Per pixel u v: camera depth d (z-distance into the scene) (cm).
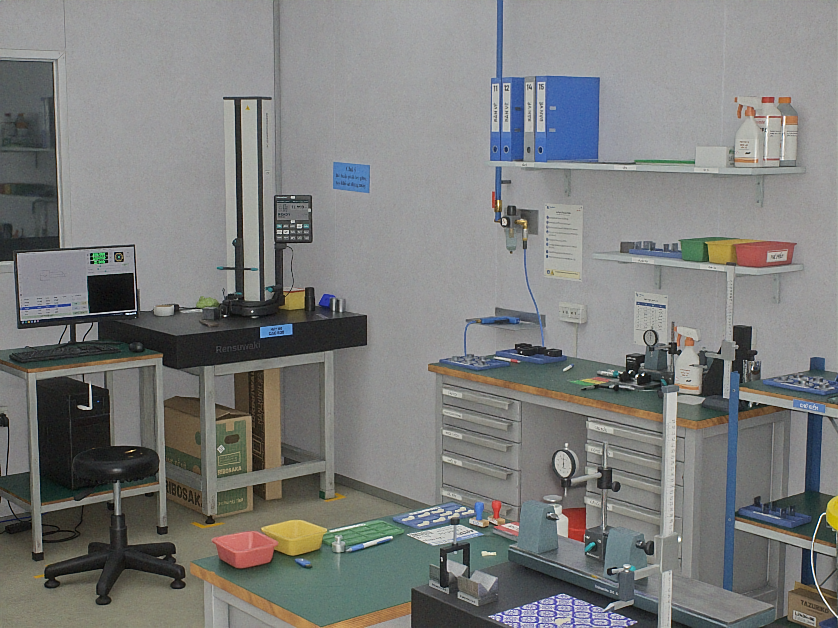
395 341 615.9
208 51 645.2
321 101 645.2
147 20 623.2
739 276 461.3
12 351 571.7
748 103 422.5
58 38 596.8
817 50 429.7
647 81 485.8
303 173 662.4
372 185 619.3
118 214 624.3
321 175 650.5
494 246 557.6
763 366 456.7
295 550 295.8
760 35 446.2
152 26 625.1
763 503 448.3
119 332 605.0
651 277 492.3
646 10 483.3
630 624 242.0
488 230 559.7
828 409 384.9
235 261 620.9
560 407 459.8
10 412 601.1
